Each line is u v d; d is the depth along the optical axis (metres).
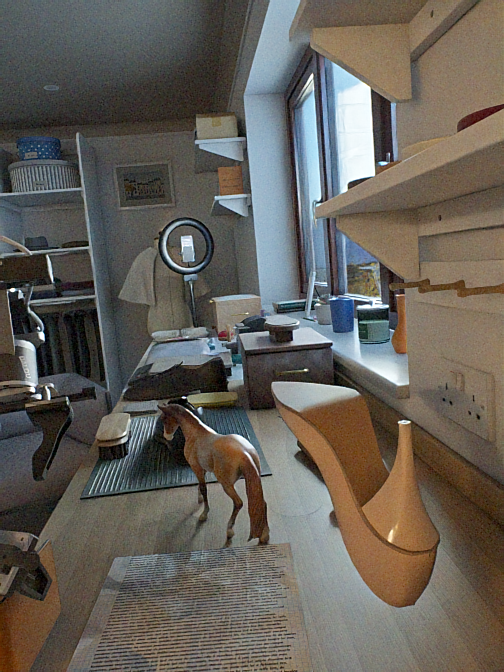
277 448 0.982
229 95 3.507
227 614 0.524
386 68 0.748
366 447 0.477
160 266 3.916
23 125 4.008
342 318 1.632
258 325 2.015
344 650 0.463
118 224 4.331
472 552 0.594
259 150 2.902
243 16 2.446
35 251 3.734
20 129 4.090
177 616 0.528
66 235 4.305
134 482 0.873
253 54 2.365
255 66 2.455
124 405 1.412
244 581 0.576
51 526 0.748
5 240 0.564
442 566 0.573
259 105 2.873
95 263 3.835
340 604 0.525
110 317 4.251
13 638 0.450
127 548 0.669
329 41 0.737
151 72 3.179
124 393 1.481
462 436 0.754
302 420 0.478
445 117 0.712
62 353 4.266
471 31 0.630
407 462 0.426
